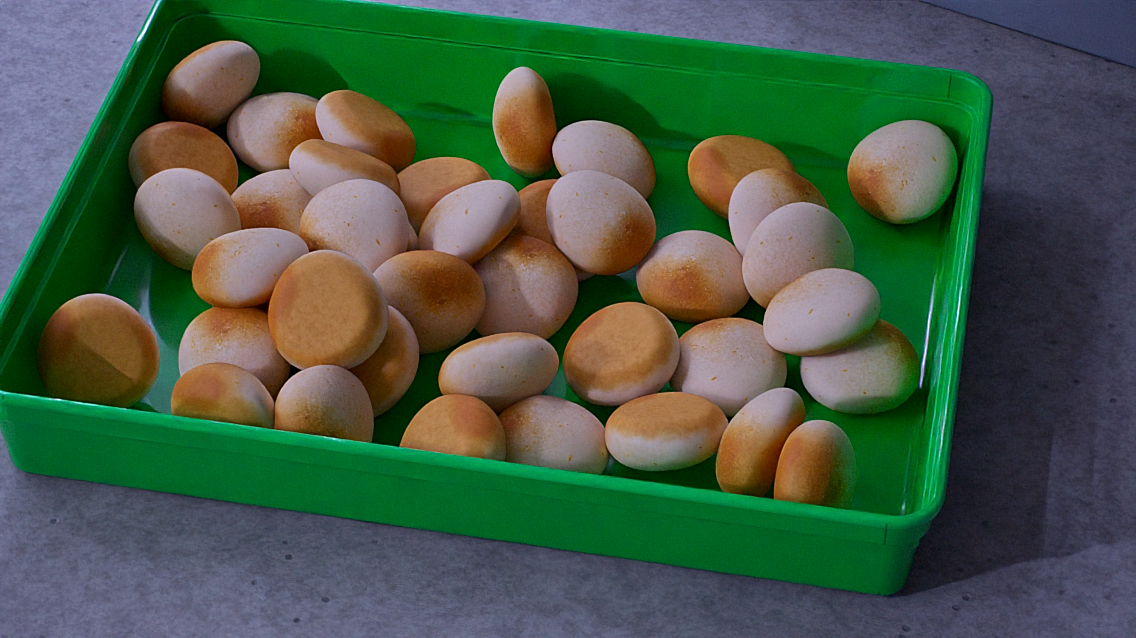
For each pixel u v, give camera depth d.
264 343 1.214
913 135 1.326
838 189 1.356
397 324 1.220
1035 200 1.354
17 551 1.179
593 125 1.335
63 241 1.260
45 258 1.243
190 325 1.232
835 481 1.151
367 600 1.159
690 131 1.375
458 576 1.169
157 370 1.234
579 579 1.168
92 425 1.167
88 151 1.285
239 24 1.389
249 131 1.351
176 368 1.260
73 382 1.219
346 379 1.194
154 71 1.358
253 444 1.155
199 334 1.222
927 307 1.292
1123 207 1.350
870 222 1.337
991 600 1.159
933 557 1.177
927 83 1.335
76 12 1.468
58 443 1.186
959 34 1.455
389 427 1.232
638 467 1.188
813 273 1.242
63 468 1.200
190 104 1.351
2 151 1.381
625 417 1.189
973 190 1.264
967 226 1.245
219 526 1.190
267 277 1.217
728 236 1.329
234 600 1.159
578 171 1.290
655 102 1.369
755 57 1.345
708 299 1.267
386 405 1.222
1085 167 1.373
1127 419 1.240
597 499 1.137
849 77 1.342
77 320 1.219
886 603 1.158
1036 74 1.429
